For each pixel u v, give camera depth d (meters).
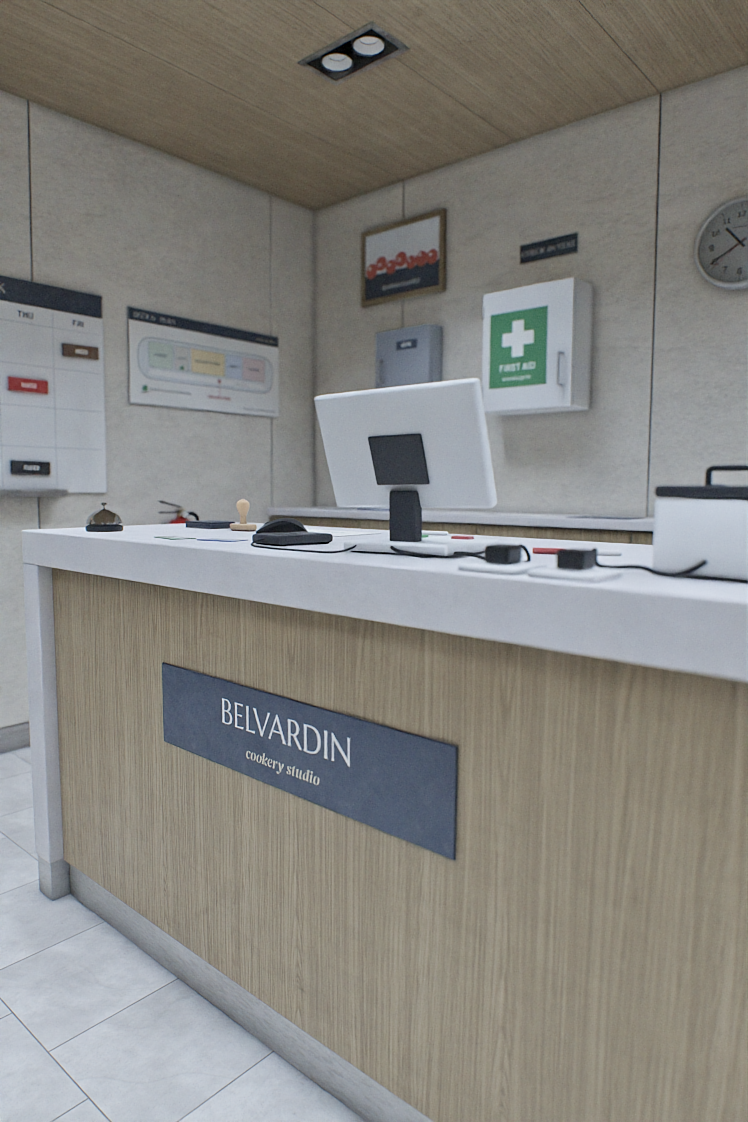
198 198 3.278
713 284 2.554
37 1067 1.269
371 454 1.162
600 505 2.887
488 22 2.231
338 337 3.756
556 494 3.009
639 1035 0.834
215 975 1.422
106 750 1.618
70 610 1.686
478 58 2.424
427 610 0.955
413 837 1.036
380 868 1.089
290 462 3.804
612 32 2.271
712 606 0.719
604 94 2.639
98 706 1.628
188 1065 1.281
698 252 2.543
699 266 2.538
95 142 2.898
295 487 3.842
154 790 1.496
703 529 0.844
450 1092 1.027
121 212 3.004
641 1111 0.837
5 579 2.754
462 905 0.992
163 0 2.132
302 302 3.792
